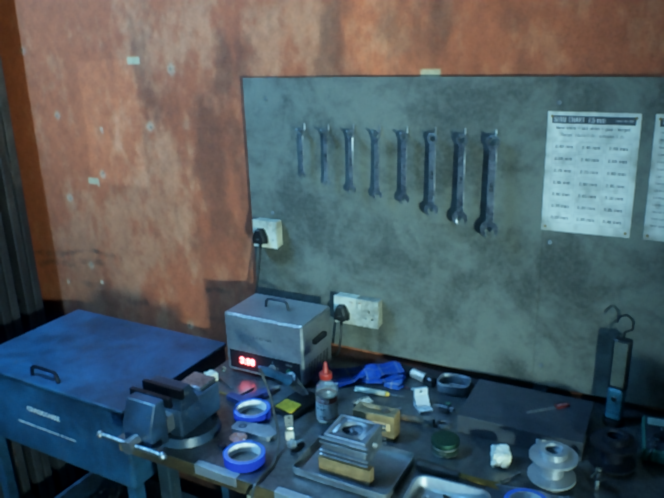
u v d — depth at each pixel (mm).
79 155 2427
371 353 2051
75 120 2385
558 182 1593
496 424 1561
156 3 2063
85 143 2394
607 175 1534
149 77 2162
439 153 1717
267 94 1915
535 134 1587
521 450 1536
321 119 1854
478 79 1614
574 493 1381
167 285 2399
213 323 2342
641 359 1618
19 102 2504
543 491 1390
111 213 2432
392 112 1747
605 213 1561
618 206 1542
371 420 1594
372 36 1757
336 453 1441
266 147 1969
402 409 1730
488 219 1667
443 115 1683
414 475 1462
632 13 1450
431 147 1693
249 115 1965
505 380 1858
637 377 1635
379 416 1581
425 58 1706
